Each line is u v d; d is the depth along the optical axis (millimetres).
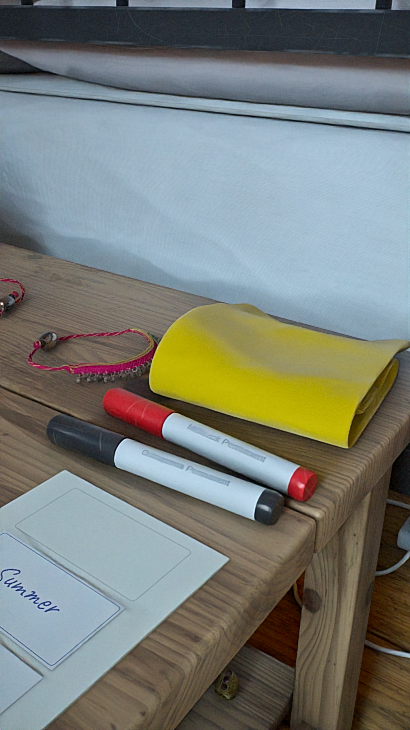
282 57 638
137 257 780
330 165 612
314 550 347
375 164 592
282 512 337
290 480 340
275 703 622
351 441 390
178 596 286
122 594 287
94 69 765
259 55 648
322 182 620
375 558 561
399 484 657
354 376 400
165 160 709
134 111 736
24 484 354
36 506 337
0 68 933
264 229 671
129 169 740
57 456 377
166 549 311
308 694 613
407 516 1062
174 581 294
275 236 667
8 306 548
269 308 701
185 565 303
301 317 684
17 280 620
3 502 341
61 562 303
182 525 328
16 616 275
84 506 337
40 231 855
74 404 427
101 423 408
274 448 387
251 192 665
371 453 384
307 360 422
